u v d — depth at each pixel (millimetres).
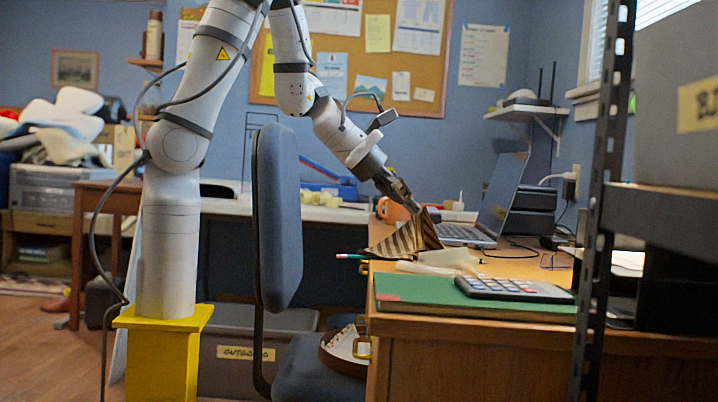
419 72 2818
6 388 2218
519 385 793
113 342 2830
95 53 6687
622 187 633
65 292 3523
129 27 6698
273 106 2840
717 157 486
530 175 2615
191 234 1012
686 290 789
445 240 1463
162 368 998
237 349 2264
